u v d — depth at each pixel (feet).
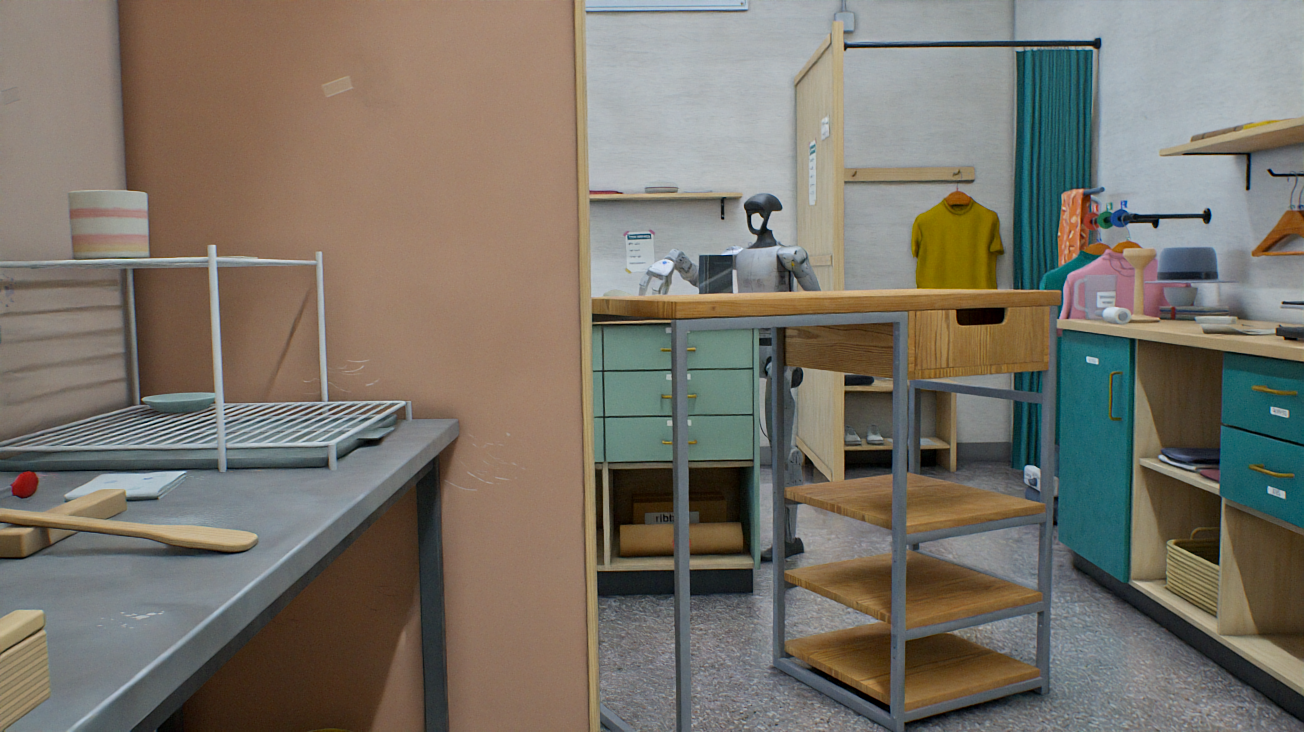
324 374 6.029
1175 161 13.236
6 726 1.461
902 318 7.839
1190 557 10.022
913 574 9.315
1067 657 9.624
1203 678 9.053
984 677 8.621
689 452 11.443
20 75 4.990
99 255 4.621
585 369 6.134
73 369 5.442
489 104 6.018
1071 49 16.373
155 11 5.953
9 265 4.481
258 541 3.341
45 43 5.208
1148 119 13.923
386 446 5.177
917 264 18.972
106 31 5.821
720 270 11.939
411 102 6.012
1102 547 11.369
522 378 6.154
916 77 18.927
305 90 6.000
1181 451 10.407
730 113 18.950
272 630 6.269
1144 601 10.799
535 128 6.032
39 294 5.137
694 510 12.440
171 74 5.985
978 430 19.489
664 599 11.569
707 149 19.001
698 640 10.263
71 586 2.867
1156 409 10.693
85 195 4.594
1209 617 9.624
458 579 6.253
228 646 2.993
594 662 6.285
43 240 5.178
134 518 3.683
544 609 6.274
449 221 6.072
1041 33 17.585
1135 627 10.381
